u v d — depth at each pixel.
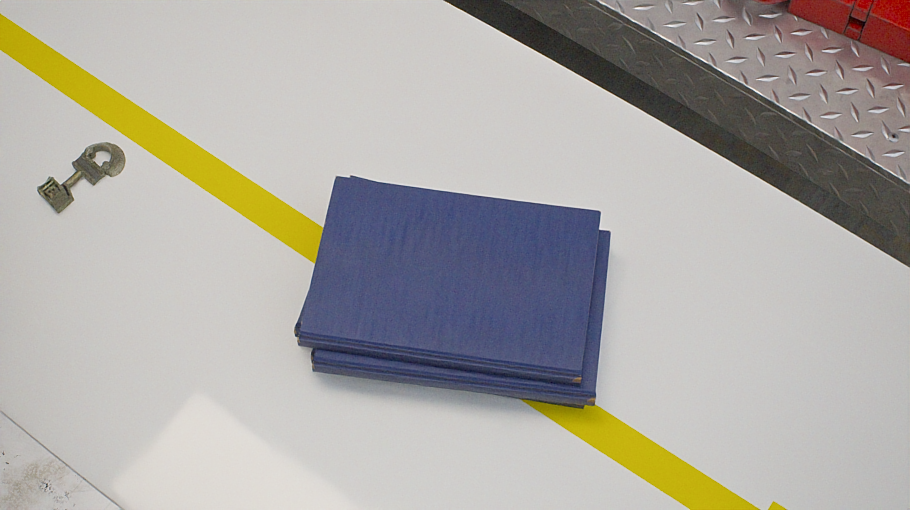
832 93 1.376
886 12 1.366
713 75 1.403
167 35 1.097
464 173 1.030
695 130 1.976
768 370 0.950
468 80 1.072
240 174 1.031
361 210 0.965
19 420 0.934
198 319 0.972
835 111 1.365
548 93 1.065
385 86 1.070
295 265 0.993
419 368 0.918
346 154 1.039
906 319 0.967
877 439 0.922
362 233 0.956
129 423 0.933
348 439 0.928
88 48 1.092
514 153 1.039
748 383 0.945
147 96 1.068
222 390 0.946
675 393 0.942
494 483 0.912
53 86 1.074
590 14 1.461
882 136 1.350
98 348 0.961
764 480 0.910
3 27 1.105
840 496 0.902
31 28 1.104
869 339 0.960
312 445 0.926
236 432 0.930
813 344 0.959
